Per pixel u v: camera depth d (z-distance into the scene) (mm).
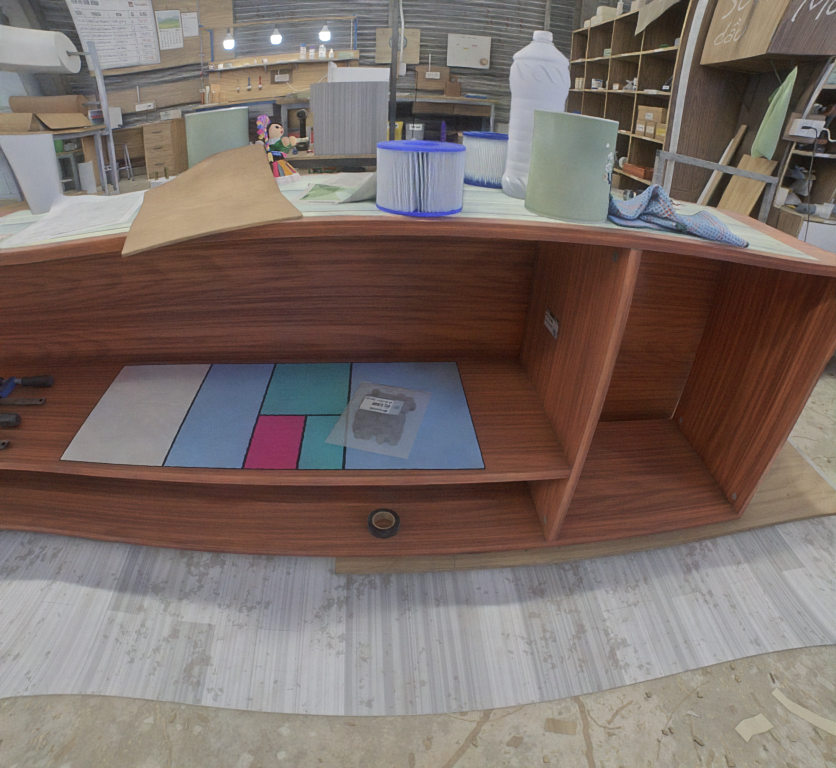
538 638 706
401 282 938
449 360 1023
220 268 890
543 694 618
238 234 502
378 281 934
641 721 568
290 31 4895
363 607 756
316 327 984
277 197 594
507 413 870
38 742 512
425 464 750
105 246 489
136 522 828
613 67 3262
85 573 736
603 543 862
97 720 534
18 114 2396
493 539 855
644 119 2939
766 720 559
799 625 676
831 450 1108
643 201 570
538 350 912
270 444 774
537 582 804
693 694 595
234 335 981
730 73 2416
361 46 5105
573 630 715
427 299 963
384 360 1014
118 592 716
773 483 981
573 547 857
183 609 712
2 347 935
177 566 788
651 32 2674
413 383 942
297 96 3051
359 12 4833
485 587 797
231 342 990
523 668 660
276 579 791
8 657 590
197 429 795
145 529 817
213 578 777
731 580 771
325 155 2388
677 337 1052
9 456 687
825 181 2433
